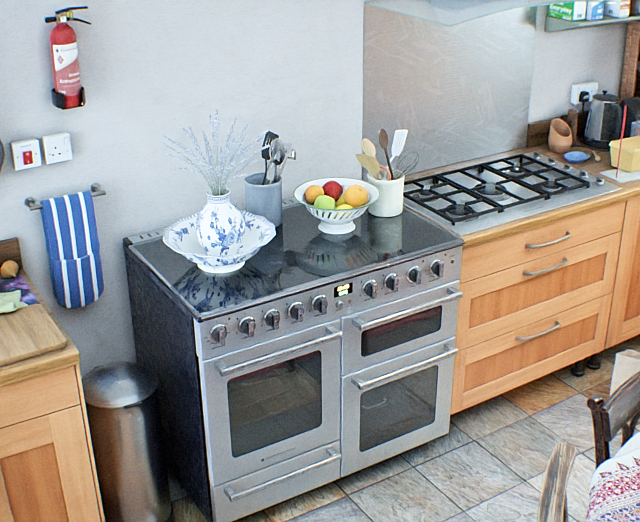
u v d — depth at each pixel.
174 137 3.109
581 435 3.597
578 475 3.368
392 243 3.076
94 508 2.731
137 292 3.101
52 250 2.919
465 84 3.728
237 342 2.739
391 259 2.962
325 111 3.407
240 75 3.159
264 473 3.000
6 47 2.686
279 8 3.145
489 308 3.395
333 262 2.946
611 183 3.629
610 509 2.087
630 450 2.316
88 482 2.684
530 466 3.425
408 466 3.441
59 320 3.119
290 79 3.275
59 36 2.678
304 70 3.293
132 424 2.847
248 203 3.170
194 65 3.051
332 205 3.106
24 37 2.705
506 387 3.619
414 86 3.587
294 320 2.829
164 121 3.066
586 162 3.869
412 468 3.429
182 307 2.726
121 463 2.895
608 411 2.319
